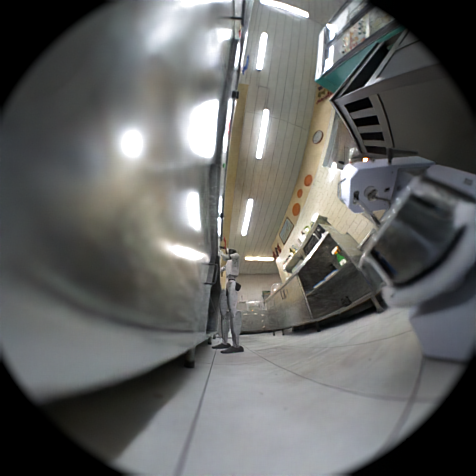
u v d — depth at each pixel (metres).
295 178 2.272
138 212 0.087
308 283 1.189
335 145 1.499
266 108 1.231
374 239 0.092
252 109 1.279
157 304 0.116
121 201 0.061
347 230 0.988
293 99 0.992
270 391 0.079
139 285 0.086
